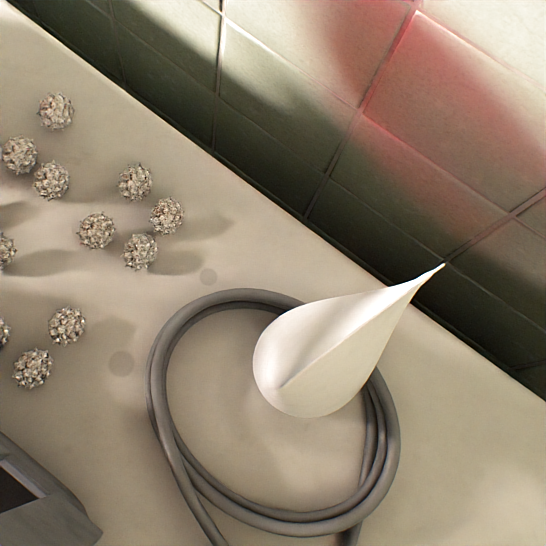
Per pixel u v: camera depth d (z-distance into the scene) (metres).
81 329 0.359
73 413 0.354
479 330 0.549
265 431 0.353
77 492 0.344
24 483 0.298
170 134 0.394
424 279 0.209
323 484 0.347
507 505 0.346
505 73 0.309
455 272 0.494
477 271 0.472
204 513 0.329
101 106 0.398
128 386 0.357
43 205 0.382
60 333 0.351
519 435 0.354
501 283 0.464
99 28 0.569
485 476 0.349
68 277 0.372
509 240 0.415
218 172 0.388
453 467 0.350
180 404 0.355
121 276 0.372
